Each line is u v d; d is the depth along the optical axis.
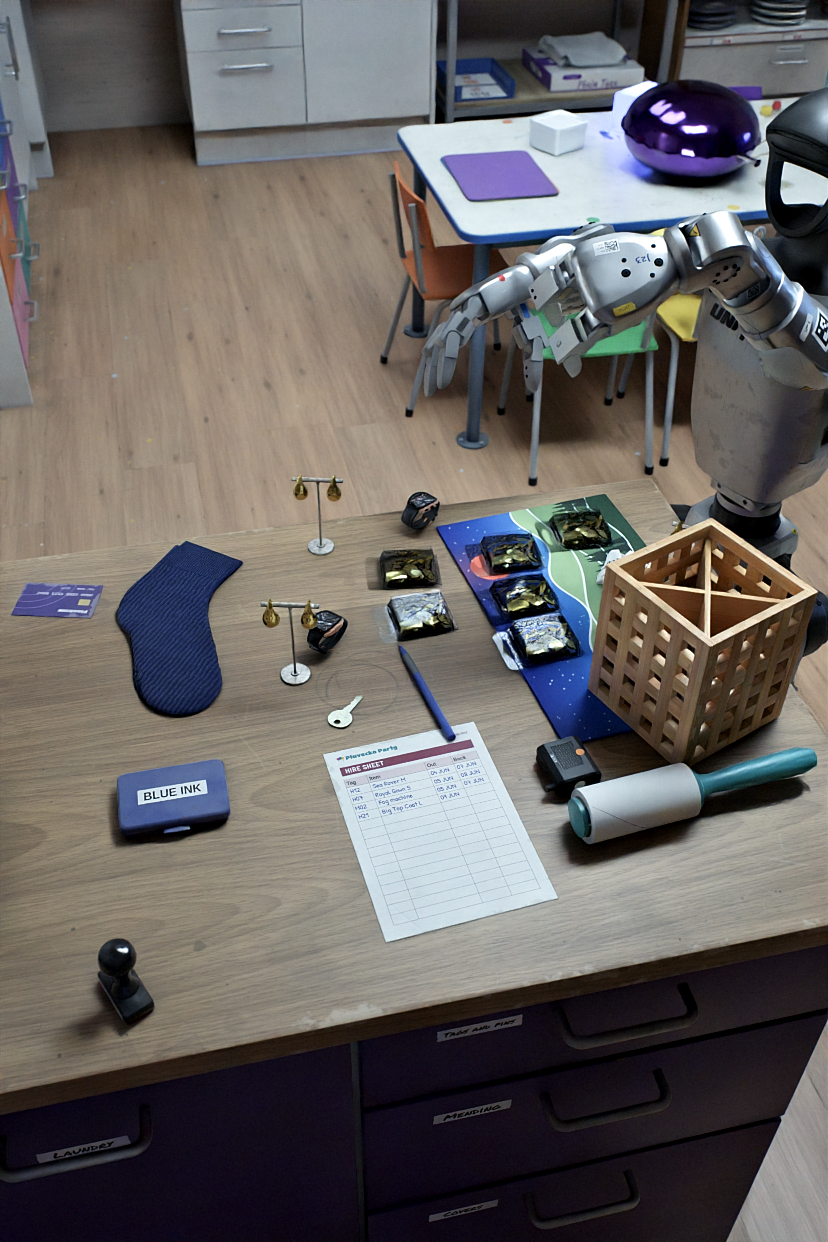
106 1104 0.927
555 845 1.008
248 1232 1.136
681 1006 1.034
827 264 1.322
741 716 1.072
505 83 4.819
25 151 4.186
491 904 0.961
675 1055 1.094
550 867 0.990
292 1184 1.091
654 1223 1.364
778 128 1.238
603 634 1.089
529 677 1.159
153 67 4.897
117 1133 0.960
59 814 1.032
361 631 1.216
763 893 0.971
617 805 0.985
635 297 1.028
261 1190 1.084
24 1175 0.900
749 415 1.425
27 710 1.128
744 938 0.938
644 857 0.998
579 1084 1.089
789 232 1.299
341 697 1.143
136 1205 1.049
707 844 1.009
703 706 1.018
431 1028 0.963
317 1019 0.883
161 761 1.079
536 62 4.907
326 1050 0.948
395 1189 1.147
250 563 1.301
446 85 4.637
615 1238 1.367
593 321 1.041
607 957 0.925
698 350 1.471
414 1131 1.076
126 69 4.879
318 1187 1.107
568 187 2.933
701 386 1.482
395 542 1.331
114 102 4.951
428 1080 1.019
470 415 3.085
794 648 1.055
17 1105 0.853
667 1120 1.185
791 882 0.979
